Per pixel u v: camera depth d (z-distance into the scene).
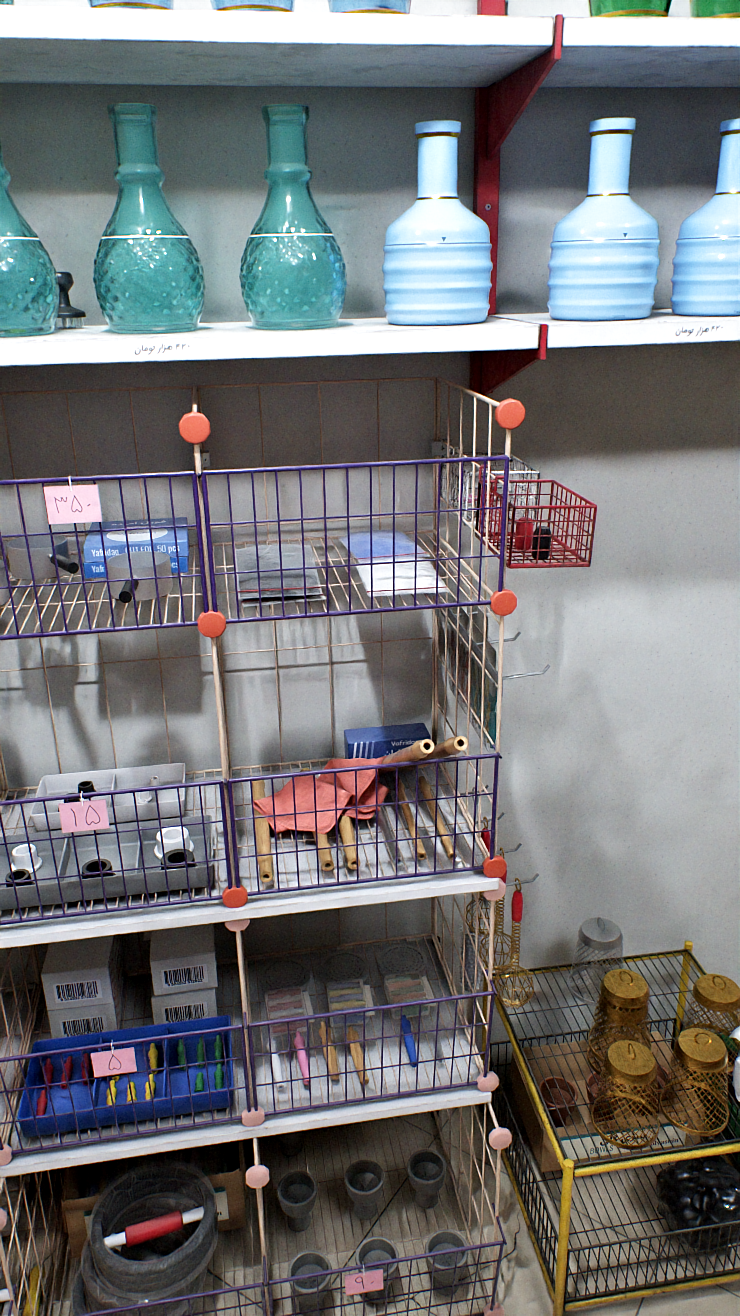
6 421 1.368
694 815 1.820
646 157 1.379
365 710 1.627
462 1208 1.714
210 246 1.328
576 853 1.808
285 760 1.637
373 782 1.470
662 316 1.264
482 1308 1.583
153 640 1.521
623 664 1.676
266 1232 1.679
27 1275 1.651
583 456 1.526
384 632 1.580
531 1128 1.778
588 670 1.669
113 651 1.517
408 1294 1.463
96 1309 1.462
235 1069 1.511
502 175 1.356
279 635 1.552
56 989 1.504
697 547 1.617
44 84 1.230
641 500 1.569
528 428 1.495
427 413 1.461
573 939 1.882
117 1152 1.379
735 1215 1.589
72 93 1.239
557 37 1.052
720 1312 1.572
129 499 1.435
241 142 1.289
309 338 1.126
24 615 1.473
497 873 1.316
